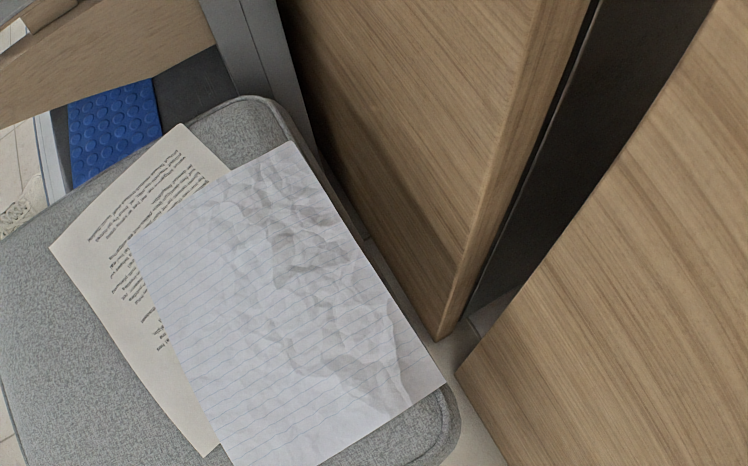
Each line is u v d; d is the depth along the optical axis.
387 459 0.327
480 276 0.551
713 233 0.132
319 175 0.410
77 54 0.337
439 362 0.745
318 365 0.335
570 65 0.231
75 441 0.312
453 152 0.299
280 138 0.408
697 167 0.127
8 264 0.364
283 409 0.326
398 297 0.778
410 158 0.388
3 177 0.871
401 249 0.617
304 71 0.618
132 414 0.321
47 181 0.690
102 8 0.317
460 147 0.285
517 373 0.409
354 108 0.473
